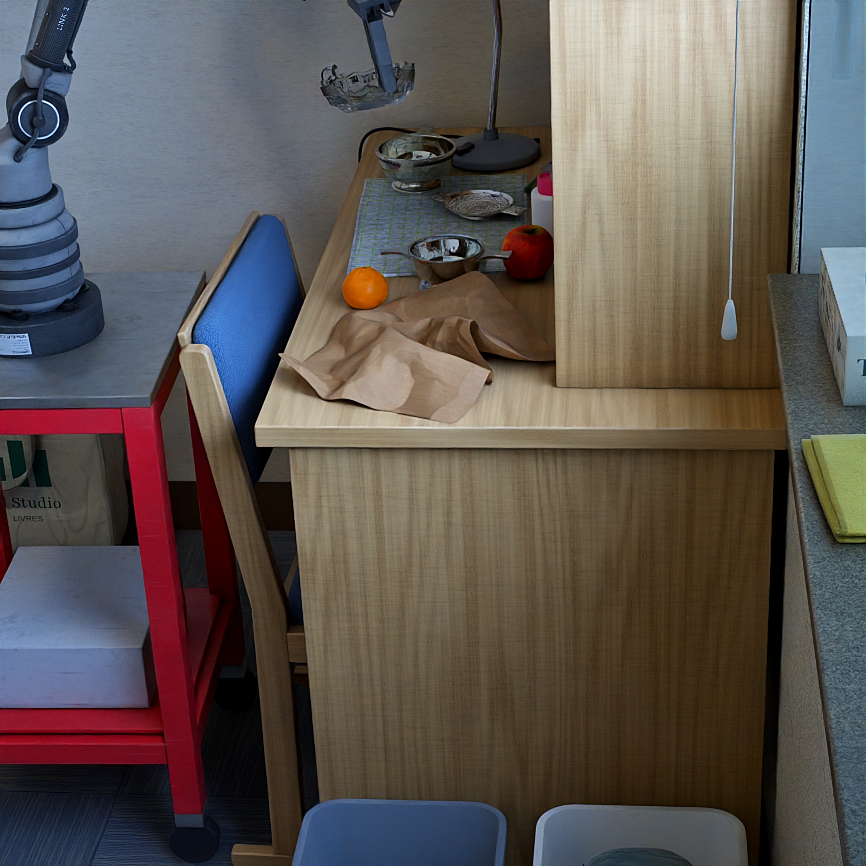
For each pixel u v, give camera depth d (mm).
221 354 2357
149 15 3130
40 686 2669
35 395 2397
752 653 2312
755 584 2268
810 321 2019
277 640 2495
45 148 2446
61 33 2393
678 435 2176
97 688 2664
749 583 2269
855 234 2112
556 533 2263
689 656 2322
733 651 2313
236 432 2395
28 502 3398
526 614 2318
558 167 2152
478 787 2441
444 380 2261
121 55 3165
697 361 2242
